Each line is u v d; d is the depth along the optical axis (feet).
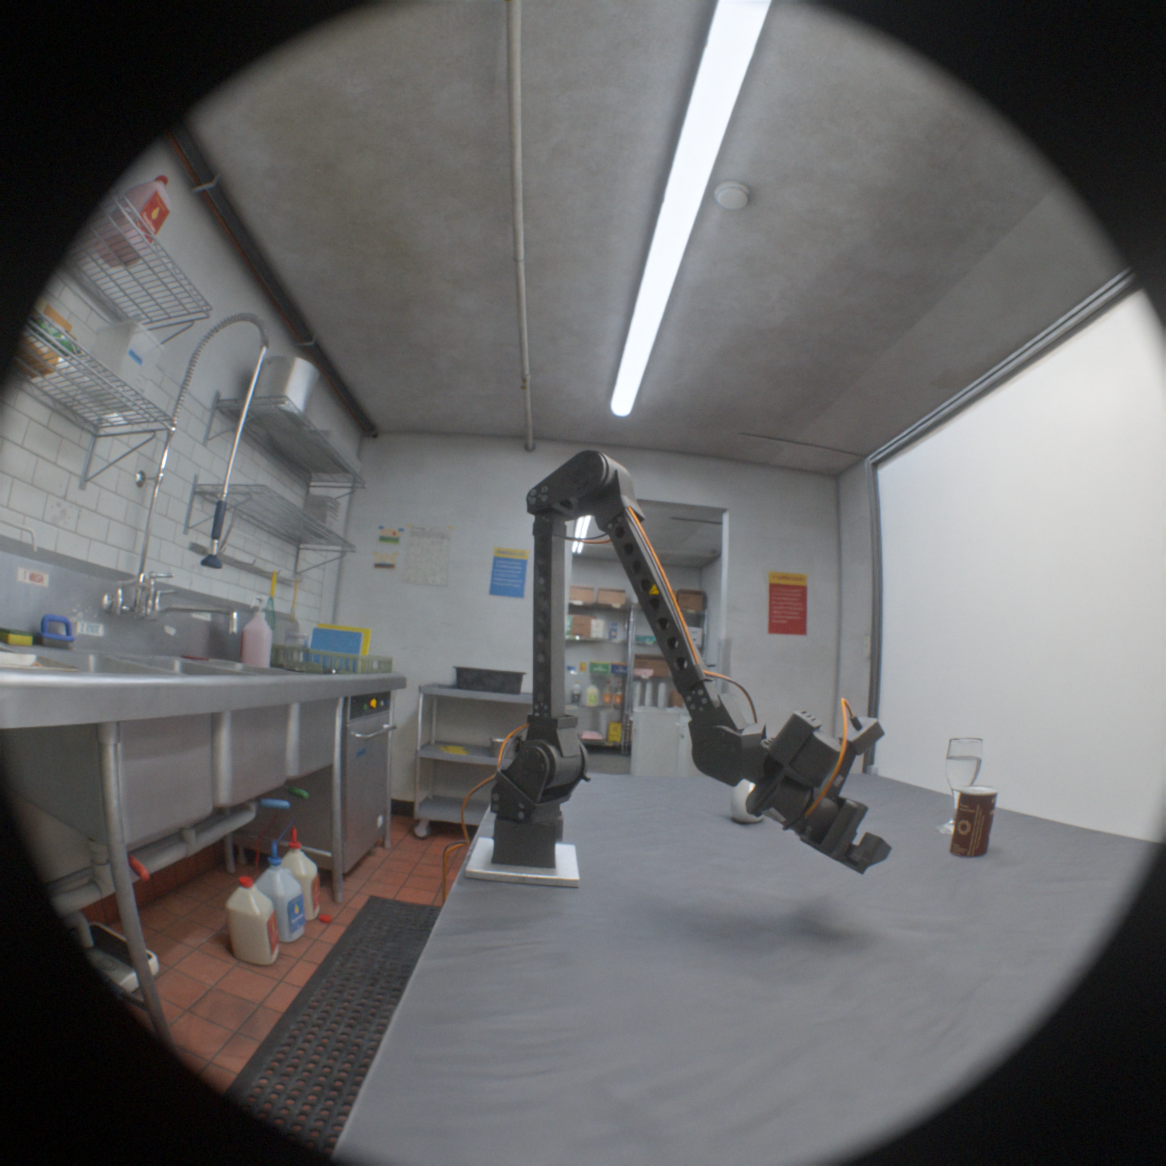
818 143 3.567
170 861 3.486
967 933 1.444
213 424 5.651
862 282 5.501
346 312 6.882
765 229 4.975
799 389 8.479
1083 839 2.054
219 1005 2.887
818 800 1.780
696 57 2.844
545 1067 0.953
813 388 8.365
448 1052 0.961
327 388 9.124
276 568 8.038
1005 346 5.814
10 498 2.427
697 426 10.443
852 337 6.719
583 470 2.480
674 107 3.468
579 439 11.567
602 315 7.073
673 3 2.284
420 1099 0.754
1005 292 4.749
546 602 2.574
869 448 10.304
